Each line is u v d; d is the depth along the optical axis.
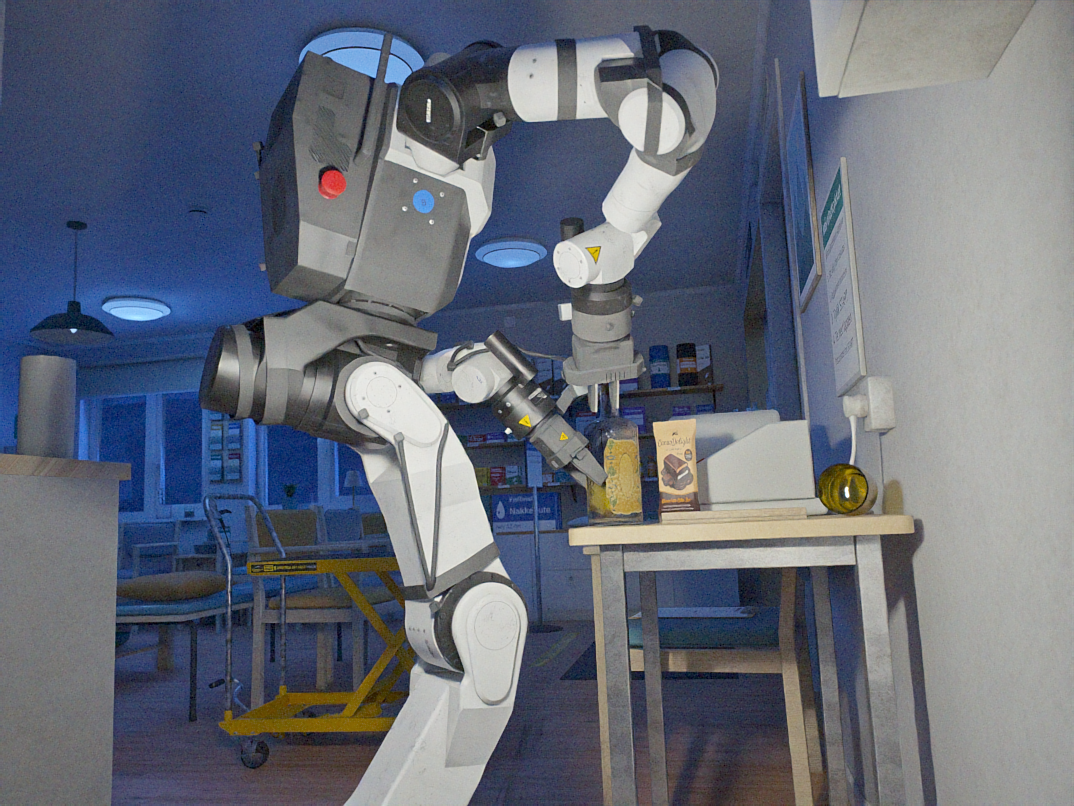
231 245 5.046
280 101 1.250
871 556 1.251
